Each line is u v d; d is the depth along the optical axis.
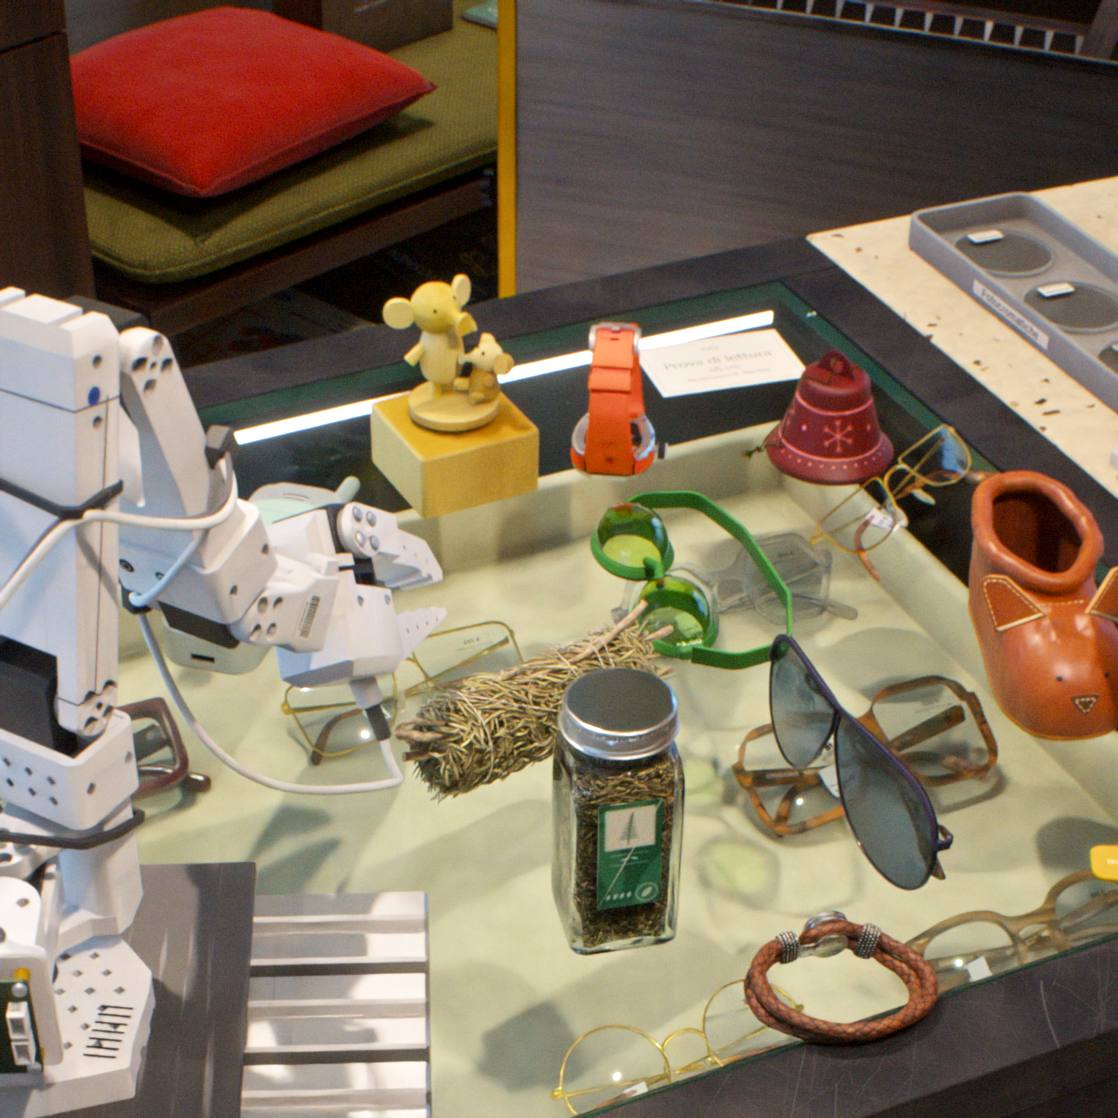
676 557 1.417
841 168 2.161
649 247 2.277
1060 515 1.146
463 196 2.599
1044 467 1.268
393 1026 0.912
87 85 2.432
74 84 2.437
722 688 1.327
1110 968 0.996
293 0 2.635
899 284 1.411
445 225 3.052
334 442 1.365
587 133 2.215
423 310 1.186
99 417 0.769
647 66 2.151
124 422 0.839
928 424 1.317
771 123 2.152
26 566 0.773
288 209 2.450
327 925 0.957
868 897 1.208
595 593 1.390
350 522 0.961
